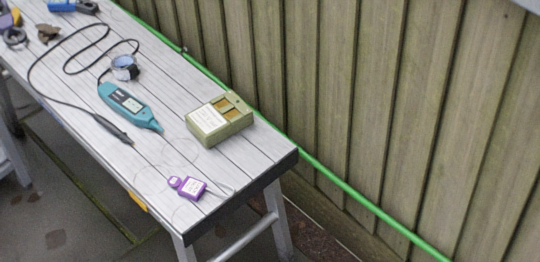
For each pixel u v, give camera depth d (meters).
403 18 1.230
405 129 1.412
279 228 1.716
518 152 1.195
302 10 1.449
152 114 1.522
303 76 1.587
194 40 1.898
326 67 1.502
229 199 1.408
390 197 1.601
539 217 1.253
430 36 1.204
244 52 1.725
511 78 1.122
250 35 1.658
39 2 1.819
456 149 1.323
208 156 1.478
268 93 1.756
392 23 1.254
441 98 1.269
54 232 1.963
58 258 1.914
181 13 1.880
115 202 2.025
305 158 1.735
